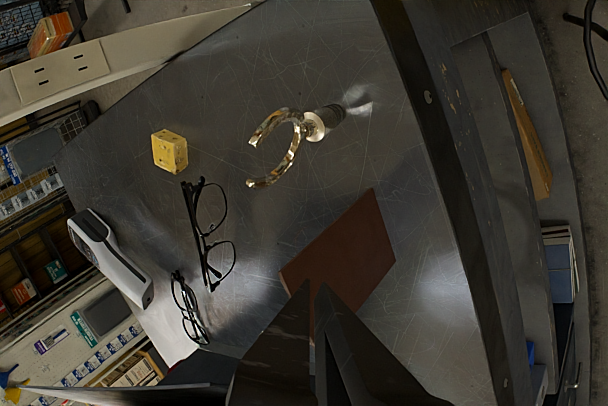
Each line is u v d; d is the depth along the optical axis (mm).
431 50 344
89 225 651
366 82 298
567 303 1217
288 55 324
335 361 134
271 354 106
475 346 351
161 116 451
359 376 109
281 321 121
